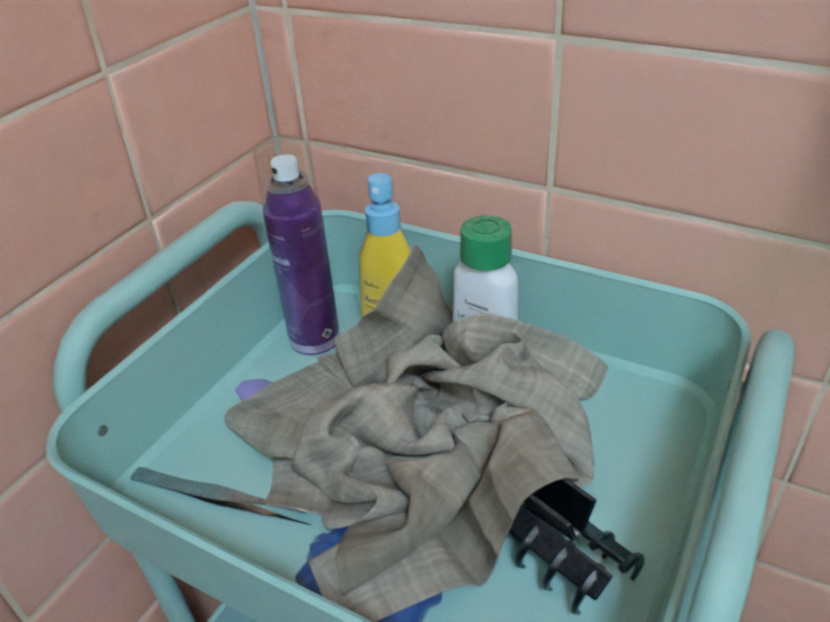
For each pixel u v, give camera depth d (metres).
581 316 0.520
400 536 0.368
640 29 0.404
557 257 0.521
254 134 0.563
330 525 0.399
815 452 0.507
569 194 0.489
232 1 0.504
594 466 0.453
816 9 0.356
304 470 0.439
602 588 0.358
